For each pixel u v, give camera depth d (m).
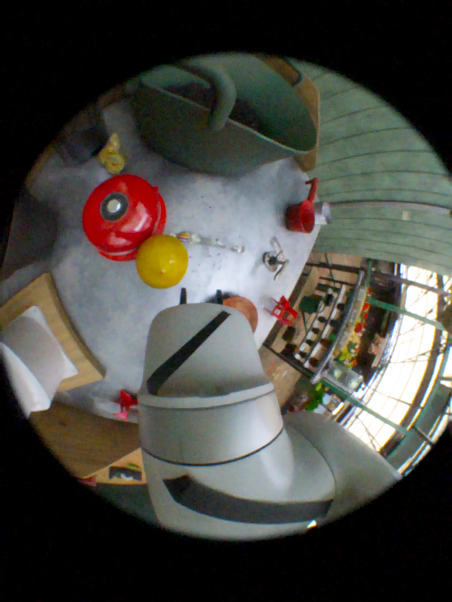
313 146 0.095
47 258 0.055
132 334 0.160
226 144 0.077
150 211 0.101
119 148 0.056
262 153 0.092
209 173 0.149
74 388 0.093
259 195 0.212
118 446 0.093
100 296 0.122
